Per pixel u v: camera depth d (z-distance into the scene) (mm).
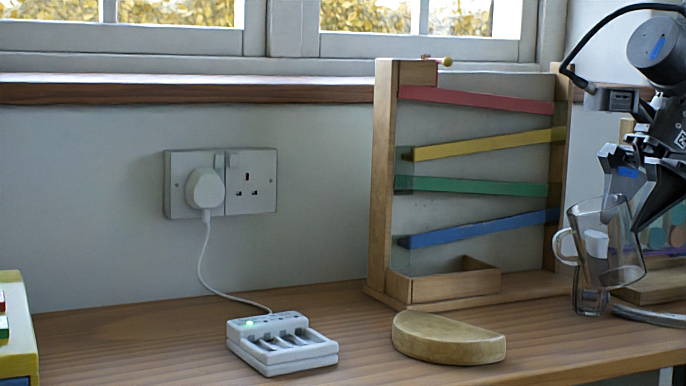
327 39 1460
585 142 1454
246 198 1157
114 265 1123
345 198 1262
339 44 1471
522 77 1234
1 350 745
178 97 1100
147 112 1111
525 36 1644
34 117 1049
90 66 1273
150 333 1006
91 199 1096
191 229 1162
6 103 1010
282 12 1395
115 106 1095
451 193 1210
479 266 1201
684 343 1032
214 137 1156
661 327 1089
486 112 1215
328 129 1231
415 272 1204
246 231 1199
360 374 903
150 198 1130
